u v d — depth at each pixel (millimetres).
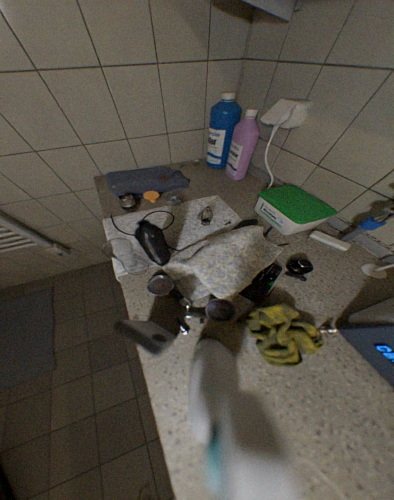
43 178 641
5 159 550
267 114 438
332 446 222
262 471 63
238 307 340
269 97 494
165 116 586
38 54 391
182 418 241
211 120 556
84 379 902
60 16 358
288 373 271
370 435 227
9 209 709
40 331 1051
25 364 945
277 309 292
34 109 469
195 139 693
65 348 996
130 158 679
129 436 768
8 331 1057
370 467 210
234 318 326
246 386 262
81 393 866
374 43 289
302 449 221
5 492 659
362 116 340
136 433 773
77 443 757
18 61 391
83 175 679
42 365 938
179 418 241
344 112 362
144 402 839
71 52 403
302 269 364
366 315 282
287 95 448
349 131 368
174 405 250
